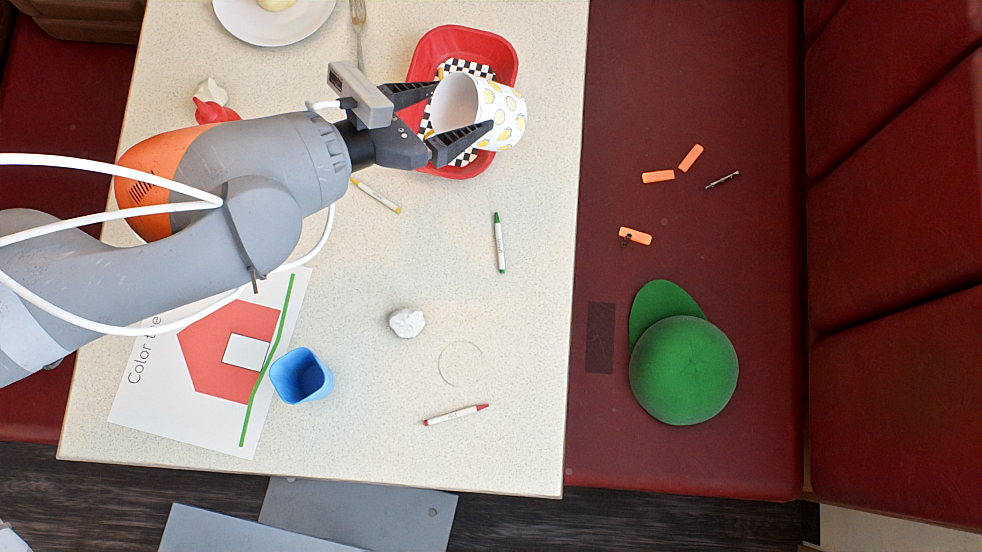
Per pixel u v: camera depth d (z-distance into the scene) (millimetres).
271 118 713
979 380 807
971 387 820
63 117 1444
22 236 582
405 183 1098
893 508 982
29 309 597
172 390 1036
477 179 1097
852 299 1132
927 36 966
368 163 771
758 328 1335
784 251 1365
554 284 1061
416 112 1112
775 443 1291
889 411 996
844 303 1160
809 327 1434
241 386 1036
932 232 921
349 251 1076
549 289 1060
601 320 1341
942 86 923
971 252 840
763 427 1297
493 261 1070
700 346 1215
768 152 1407
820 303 1251
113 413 1030
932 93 947
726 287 1352
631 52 1456
